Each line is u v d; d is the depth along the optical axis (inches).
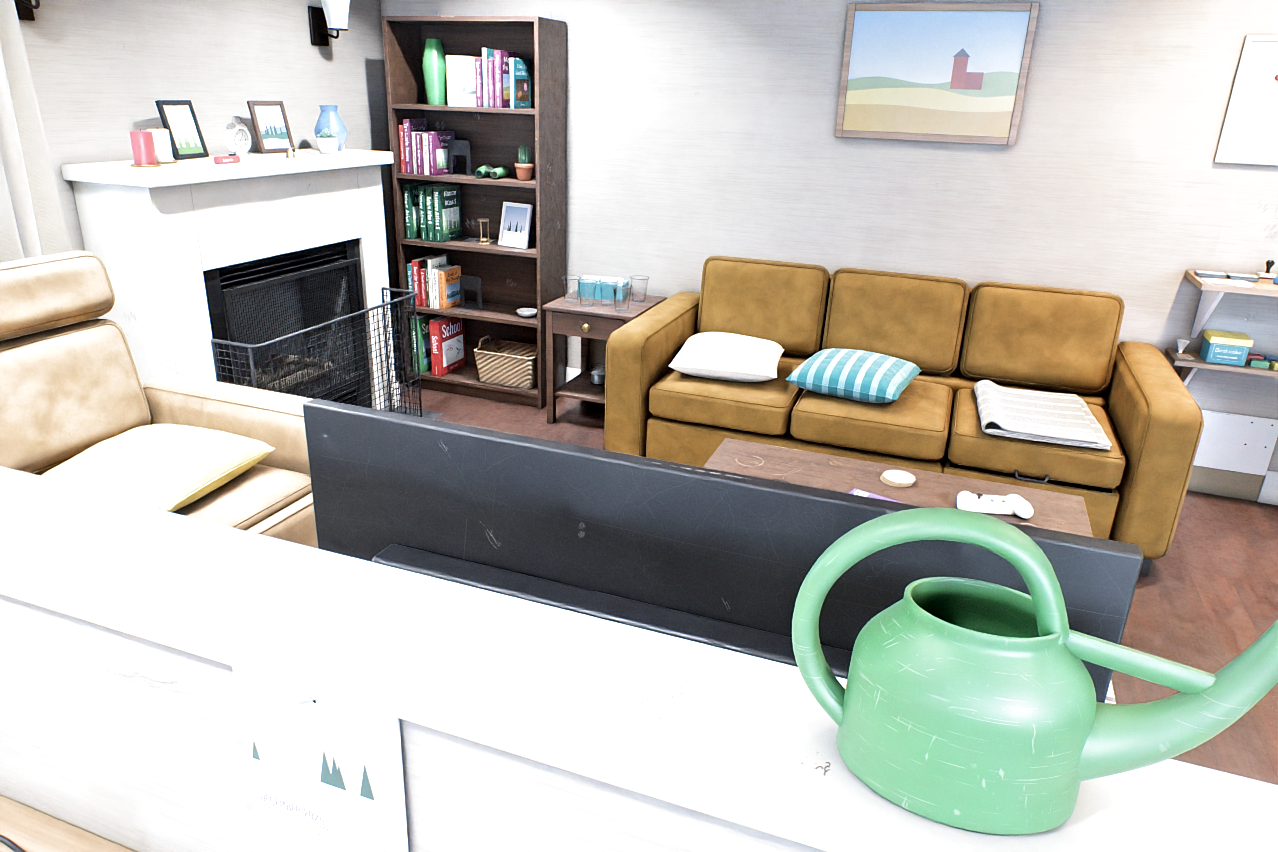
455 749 27.42
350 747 28.75
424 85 170.24
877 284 141.41
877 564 35.63
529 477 40.46
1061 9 130.13
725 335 140.69
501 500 41.47
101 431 98.62
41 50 110.34
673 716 25.86
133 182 111.20
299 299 140.07
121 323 121.88
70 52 113.84
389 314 164.16
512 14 160.29
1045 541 32.89
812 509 35.87
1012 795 21.44
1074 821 22.55
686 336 150.97
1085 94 132.50
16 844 36.42
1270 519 135.77
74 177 114.56
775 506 36.43
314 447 44.68
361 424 43.06
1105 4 128.02
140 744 33.69
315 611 30.38
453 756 27.56
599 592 40.90
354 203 150.03
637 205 163.52
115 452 89.10
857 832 22.03
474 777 27.52
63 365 94.83
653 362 136.16
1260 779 82.78
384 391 165.61
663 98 155.39
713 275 150.78
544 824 27.07
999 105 136.37
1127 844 21.90
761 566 37.59
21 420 90.55
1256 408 137.85
